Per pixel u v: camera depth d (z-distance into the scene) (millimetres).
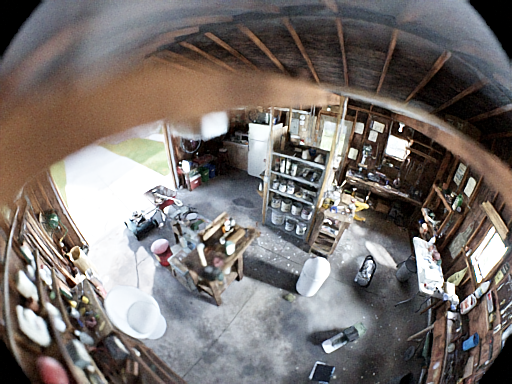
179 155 4397
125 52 1081
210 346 1673
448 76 835
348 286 2419
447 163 2562
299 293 2375
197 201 4224
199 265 1813
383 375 1063
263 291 2417
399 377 837
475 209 1348
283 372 1409
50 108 100
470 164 497
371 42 1202
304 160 2485
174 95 280
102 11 221
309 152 2699
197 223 2620
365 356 1408
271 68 2965
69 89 115
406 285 2227
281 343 1750
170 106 284
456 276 1306
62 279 1195
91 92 149
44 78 54
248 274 2662
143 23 65
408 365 1019
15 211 77
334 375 1281
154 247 2495
